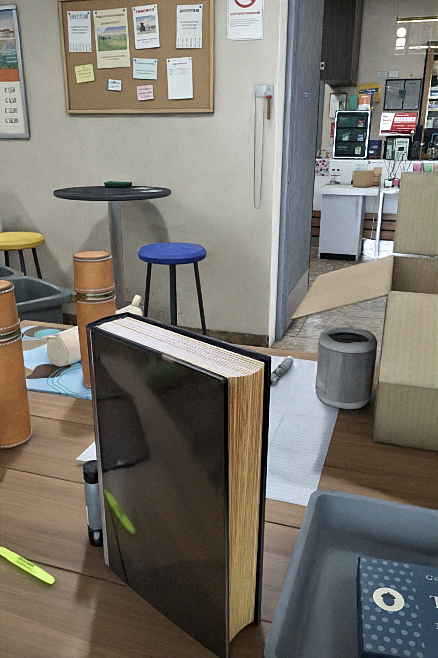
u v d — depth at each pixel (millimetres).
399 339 627
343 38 6570
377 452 714
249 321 3451
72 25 3191
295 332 3790
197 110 3122
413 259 894
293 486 643
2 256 3674
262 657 432
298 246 3902
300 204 3800
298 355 1030
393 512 539
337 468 679
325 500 558
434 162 6045
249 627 459
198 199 3302
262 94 3004
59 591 494
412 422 713
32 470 672
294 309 4014
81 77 3270
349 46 6577
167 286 3546
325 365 816
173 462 408
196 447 385
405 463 690
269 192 3163
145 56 3122
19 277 1602
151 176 3346
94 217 3548
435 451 717
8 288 666
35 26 3270
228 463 379
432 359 605
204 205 3303
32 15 3255
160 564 454
